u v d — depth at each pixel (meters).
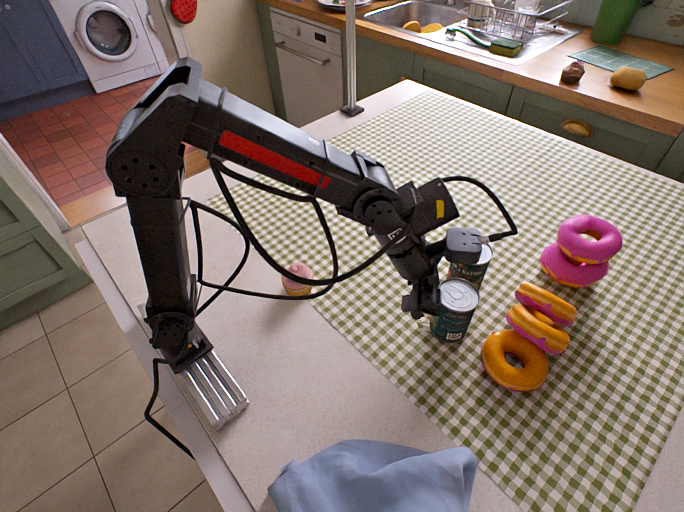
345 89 1.952
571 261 0.756
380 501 0.484
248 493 0.508
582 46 1.388
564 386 0.594
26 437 1.363
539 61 1.303
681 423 0.553
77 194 2.358
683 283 0.726
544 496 0.495
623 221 0.849
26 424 1.394
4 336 1.659
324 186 0.418
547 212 0.877
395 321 0.686
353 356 0.641
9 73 2.896
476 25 1.492
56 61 3.045
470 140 1.103
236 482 0.520
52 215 2.039
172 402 0.599
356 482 0.492
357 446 0.543
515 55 1.357
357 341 0.660
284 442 0.550
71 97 3.289
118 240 0.855
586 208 0.883
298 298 0.578
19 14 2.764
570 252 0.662
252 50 2.321
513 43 1.346
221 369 0.600
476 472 0.517
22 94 3.006
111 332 1.657
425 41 1.472
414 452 0.535
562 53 1.347
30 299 1.695
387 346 0.651
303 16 1.910
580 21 1.544
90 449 1.330
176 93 0.303
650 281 0.731
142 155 0.332
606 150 1.183
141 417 1.400
